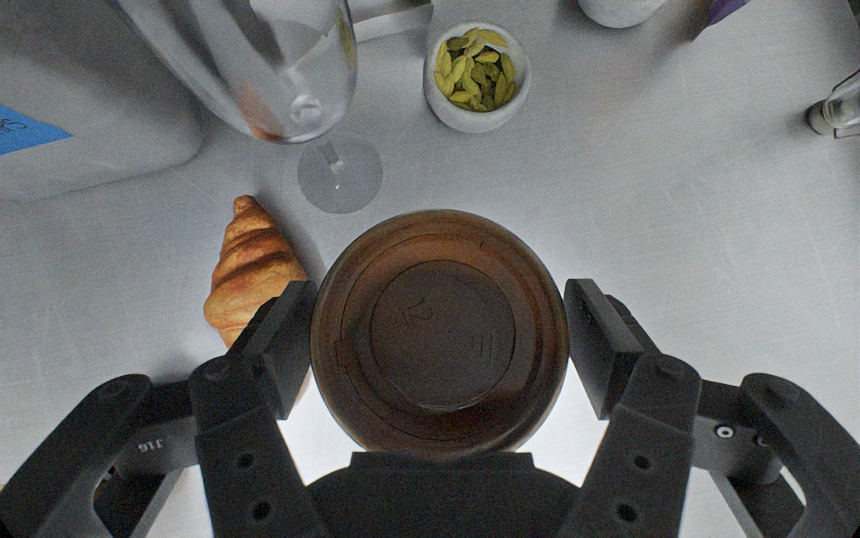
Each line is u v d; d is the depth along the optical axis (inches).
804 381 10.61
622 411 2.56
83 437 2.67
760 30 11.58
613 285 10.63
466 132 10.86
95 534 2.49
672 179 11.00
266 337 3.72
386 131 10.76
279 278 8.79
